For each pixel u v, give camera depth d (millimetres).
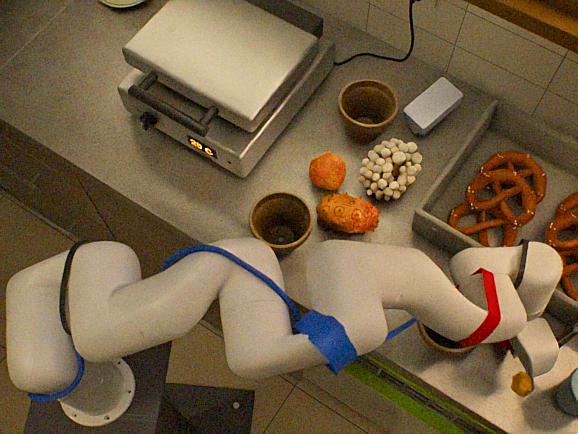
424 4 1340
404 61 1477
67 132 1404
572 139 1395
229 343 817
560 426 1161
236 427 2032
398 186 1276
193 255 830
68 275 883
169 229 1437
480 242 1275
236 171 1323
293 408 2066
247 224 1317
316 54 1315
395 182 1277
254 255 846
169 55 1268
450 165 1267
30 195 2063
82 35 1508
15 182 2032
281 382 2099
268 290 832
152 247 1673
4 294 2218
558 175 1347
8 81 1457
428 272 884
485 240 1273
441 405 1600
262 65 1258
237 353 803
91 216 1794
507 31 1274
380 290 843
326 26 1517
